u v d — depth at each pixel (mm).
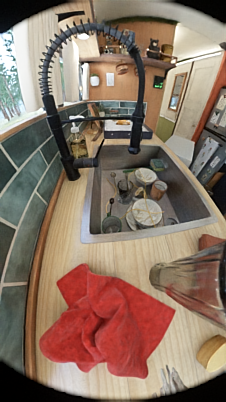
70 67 277
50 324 119
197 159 1270
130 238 251
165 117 1803
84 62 517
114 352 67
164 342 107
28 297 133
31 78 125
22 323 95
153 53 457
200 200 348
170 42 411
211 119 929
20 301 114
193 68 805
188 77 944
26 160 193
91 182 374
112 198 572
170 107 1560
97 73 622
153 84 722
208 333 104
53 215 282
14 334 70
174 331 120
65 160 307
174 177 513
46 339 79
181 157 860
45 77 132
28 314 112
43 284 168
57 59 178
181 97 1227
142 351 93
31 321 106
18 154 166
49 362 68
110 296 137
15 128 143
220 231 260
